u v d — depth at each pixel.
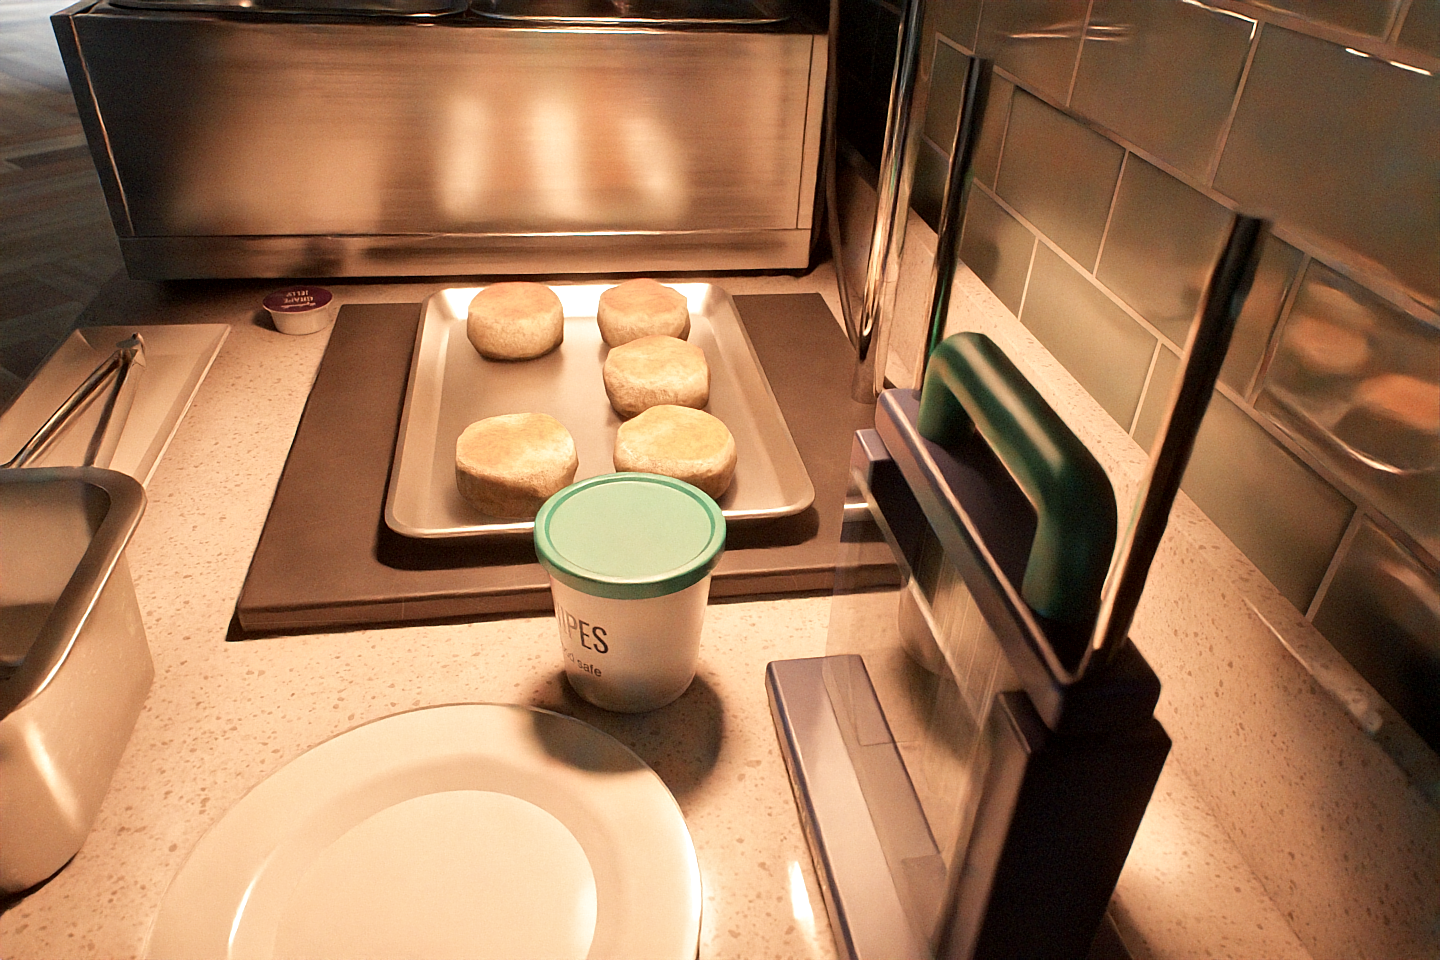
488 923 0.392
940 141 0.821
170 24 0.761
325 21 0.784
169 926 0.375
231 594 0.555
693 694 0.507
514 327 0.731
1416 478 0.389
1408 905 0.356
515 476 0.564
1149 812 0.460
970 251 0.774
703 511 0.483
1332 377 0.427
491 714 0.466
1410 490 0.392
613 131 0.853
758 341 0.803
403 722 0.460
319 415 0.680
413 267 0.889
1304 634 0.412
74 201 3.491
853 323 0.825
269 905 0.392
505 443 0.581
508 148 0.847
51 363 0.719
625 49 0.820
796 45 0.839
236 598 0.553
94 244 3.189
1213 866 0.438
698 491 0.494
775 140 0.879
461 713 0.466
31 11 6.020
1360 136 0.407
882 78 0.948
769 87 0.854
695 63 0.834
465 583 0.543
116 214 0.827
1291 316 0.448
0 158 3.821
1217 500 0.503
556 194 0.874
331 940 0.384
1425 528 0.386
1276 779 0.417
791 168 0.895
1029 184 0.677
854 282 0.937
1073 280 0.627
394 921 0.391
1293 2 0.439
